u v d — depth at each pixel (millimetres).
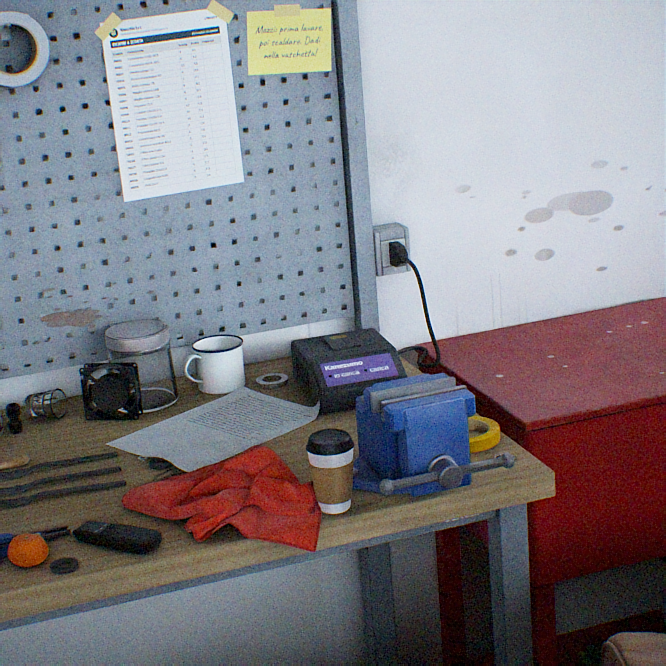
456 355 2800
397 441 2201
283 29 2654
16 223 2590
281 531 2139
